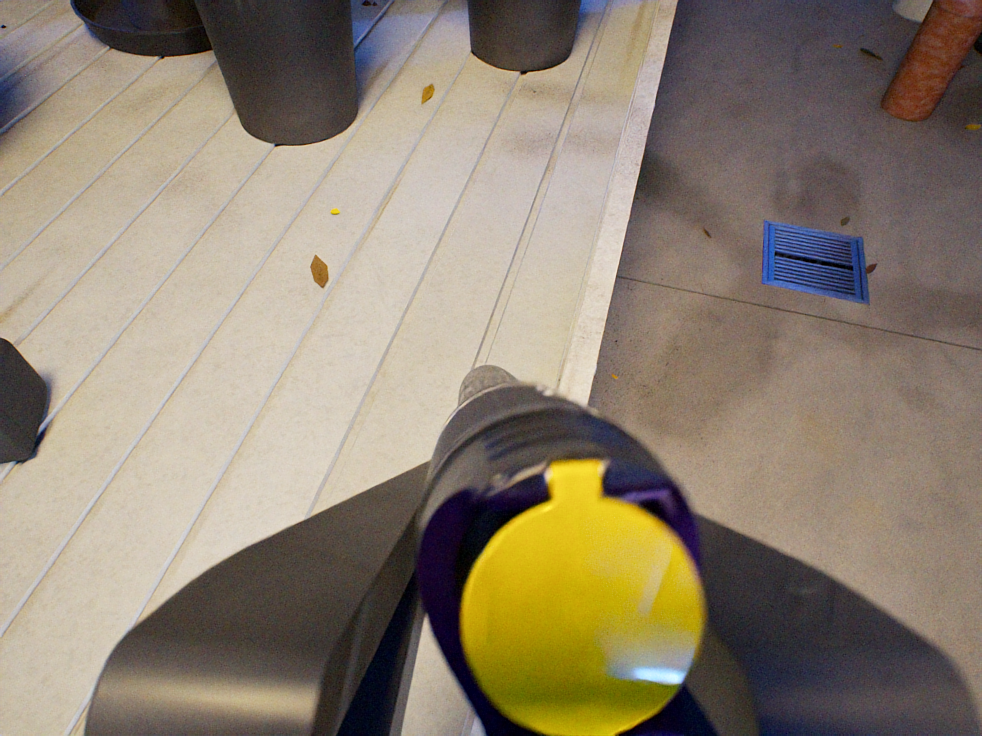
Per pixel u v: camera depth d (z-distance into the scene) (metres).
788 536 1.209
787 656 0.060
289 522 0.397
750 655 0.060
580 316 0.442
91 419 0.438
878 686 0.057
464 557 0.059
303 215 0.574
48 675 0.343
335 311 0.501
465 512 0.052
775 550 0.083
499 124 0.665
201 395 0.452
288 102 0.591
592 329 0.435
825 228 1.738
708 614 0.067
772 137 1.989
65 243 0.541
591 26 0.788
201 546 0.387
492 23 0.687
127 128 0.641
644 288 1.590
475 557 0.059
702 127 2.014
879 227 1.745
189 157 0.617
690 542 0.056
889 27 2.438
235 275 0.522
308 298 0.509
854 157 1.935
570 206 0.583
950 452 1.326
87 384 0.460
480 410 0.075
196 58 0.724
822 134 2.004
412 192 0.590
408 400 0.453
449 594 0.055
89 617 0.361
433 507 0.055
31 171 0.603
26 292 0.507
